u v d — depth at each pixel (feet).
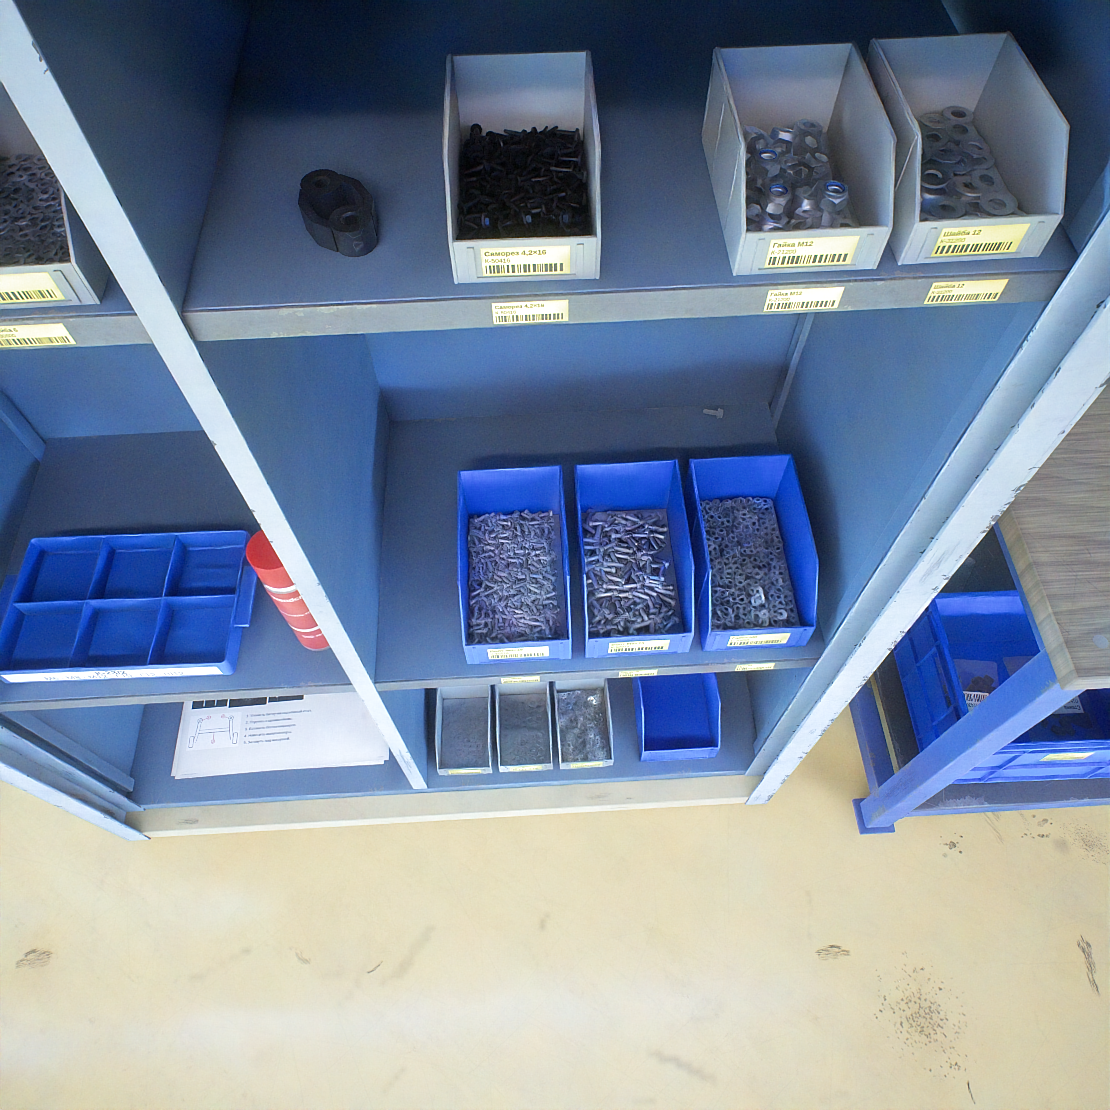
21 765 4.406
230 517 4.419
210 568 4.252
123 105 1.733
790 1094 4.845
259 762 5.512
